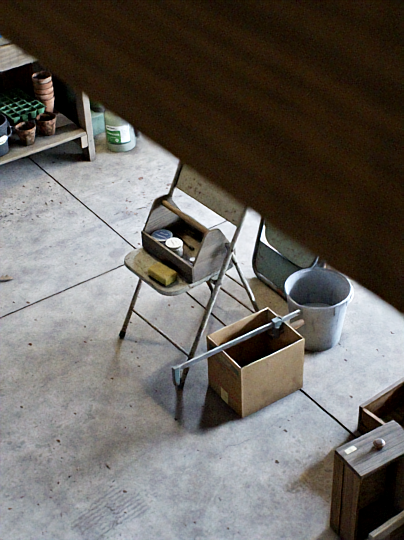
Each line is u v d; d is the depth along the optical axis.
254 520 3.390
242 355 3.984
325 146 0.191
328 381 3.942
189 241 3.972
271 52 0.194
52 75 5.684
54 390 3.958
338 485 3.192
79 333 4.244
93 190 5.203
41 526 3.402
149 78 0.240
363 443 3.145
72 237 4.849
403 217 0.179
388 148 0.175
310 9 0.179
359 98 0.177
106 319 4.316
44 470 3.612
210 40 0.211
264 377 3.739
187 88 0.226
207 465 3.602
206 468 3.591
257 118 0.207
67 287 4.516
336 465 3.155
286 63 0.191
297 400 3.861
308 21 0.181
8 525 3.411
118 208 5.049
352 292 4.408
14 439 3.745
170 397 3.901
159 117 0.243
